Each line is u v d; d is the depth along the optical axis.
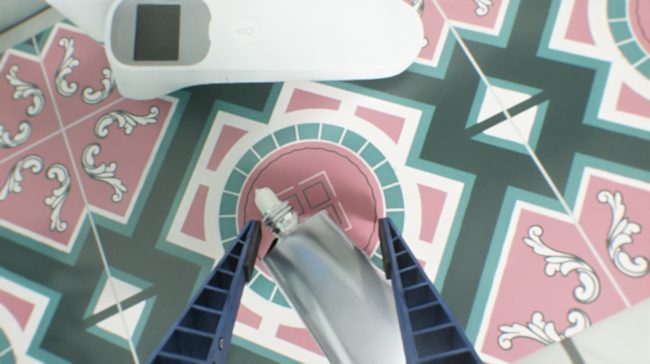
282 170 0.216
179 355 0.125
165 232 0.218
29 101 0.248
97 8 0.206
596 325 0.182
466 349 0.124
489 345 0.185
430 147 0.207
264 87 0.227
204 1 0.196
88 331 0.213
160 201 0.222
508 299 0.187
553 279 0.186
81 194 0.230
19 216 0.233
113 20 0.192
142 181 0.226
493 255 0.192
